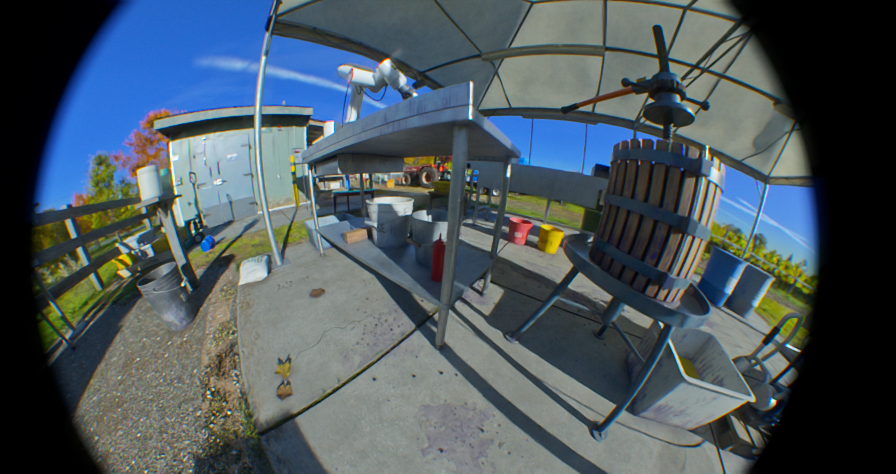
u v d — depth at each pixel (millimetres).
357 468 254
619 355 506
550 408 402
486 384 538
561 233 1573
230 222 2742
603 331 623
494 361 631
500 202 817
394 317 869
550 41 922
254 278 955
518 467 244
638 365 360
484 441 344
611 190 343
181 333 400
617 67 708
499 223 853
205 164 1938
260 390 387
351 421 391
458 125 367
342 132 639
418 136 517
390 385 535
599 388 403
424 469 272
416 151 870
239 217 2983
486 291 1029
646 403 205
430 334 776
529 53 897
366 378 550
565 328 753
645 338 391
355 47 1031
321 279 1134
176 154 1290
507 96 2242
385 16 767
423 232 744
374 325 808
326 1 460
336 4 521
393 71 546
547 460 237
